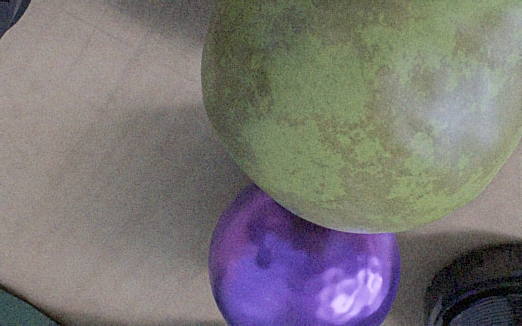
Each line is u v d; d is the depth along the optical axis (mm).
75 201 256
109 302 281
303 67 155
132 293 277
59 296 281
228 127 170
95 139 242
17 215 262
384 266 217
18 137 244
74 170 249
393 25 152
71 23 221
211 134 237
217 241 223
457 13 155
